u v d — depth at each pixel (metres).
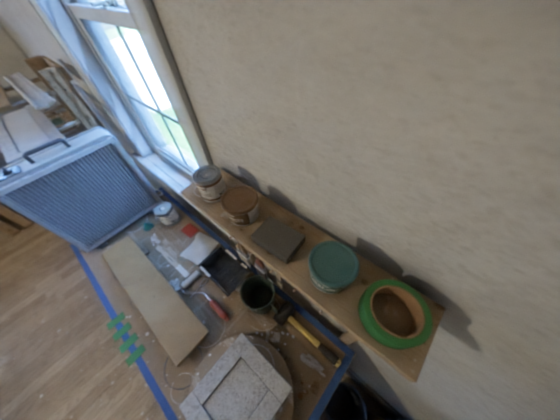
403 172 0.280
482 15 0.159
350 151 0.314
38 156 0.954
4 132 1.198
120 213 1.271
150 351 0.922
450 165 0.238
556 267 0.231
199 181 0.510
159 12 0.404
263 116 0.393
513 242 0.244
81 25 0.930
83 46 0.997
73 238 1.137
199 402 0.720
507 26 0.155
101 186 1.121
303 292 0.406
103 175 1.109
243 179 0.625
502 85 0.175
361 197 0.358
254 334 0.932
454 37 0.176
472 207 0.250
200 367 0.836
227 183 0.606
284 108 0.347
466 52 0.176
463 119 0.205
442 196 0.265
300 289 0.408
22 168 0.904
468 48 0.174
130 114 1.272
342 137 0.308
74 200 1.066
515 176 0.206
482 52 0.171
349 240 0.461
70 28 0.942
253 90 0.368
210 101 0.480
